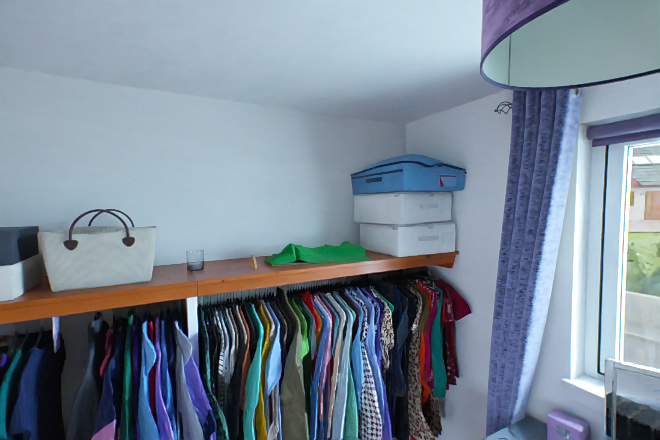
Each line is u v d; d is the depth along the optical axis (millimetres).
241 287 1424
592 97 1396
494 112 1784
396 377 1744
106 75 1473
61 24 1074
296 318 1523
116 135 1586
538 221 1464
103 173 1570
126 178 1613
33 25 1082
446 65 1407
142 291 1233
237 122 1845
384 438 1745
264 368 1437
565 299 1520
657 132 1277
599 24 525
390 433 1719
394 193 1823
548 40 542
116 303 1213
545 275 1475
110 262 1240
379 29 1110
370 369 1651
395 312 1770
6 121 1409
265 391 1417
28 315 1102
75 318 1552
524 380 1570
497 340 1642
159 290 1276
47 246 1149
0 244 1087
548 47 543
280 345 1497
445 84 1628
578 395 1486
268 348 1442
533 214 1457
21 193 1441
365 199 2042
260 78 1512
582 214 1496
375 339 1770
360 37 1160
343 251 1874
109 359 1181
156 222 1683
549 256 1461
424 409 2113
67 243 1170
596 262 1503
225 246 1850
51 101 1471
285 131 1979
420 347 1853
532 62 544
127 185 1617
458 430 2112
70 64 1364
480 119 1861
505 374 1612
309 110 2022
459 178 1905
